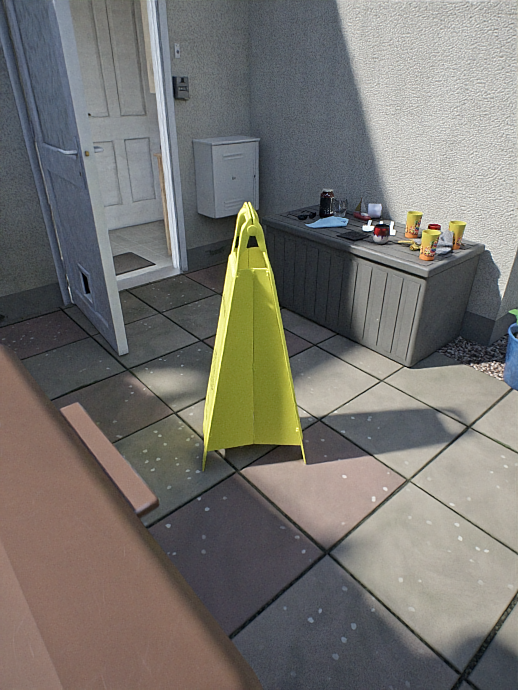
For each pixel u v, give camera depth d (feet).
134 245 13.209
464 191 7.735
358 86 8.581
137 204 14.707
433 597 4.314
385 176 8.781
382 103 8.330
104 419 6.537
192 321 9.147
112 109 13.083
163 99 9.575
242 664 0.893
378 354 8.080
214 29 9.620
